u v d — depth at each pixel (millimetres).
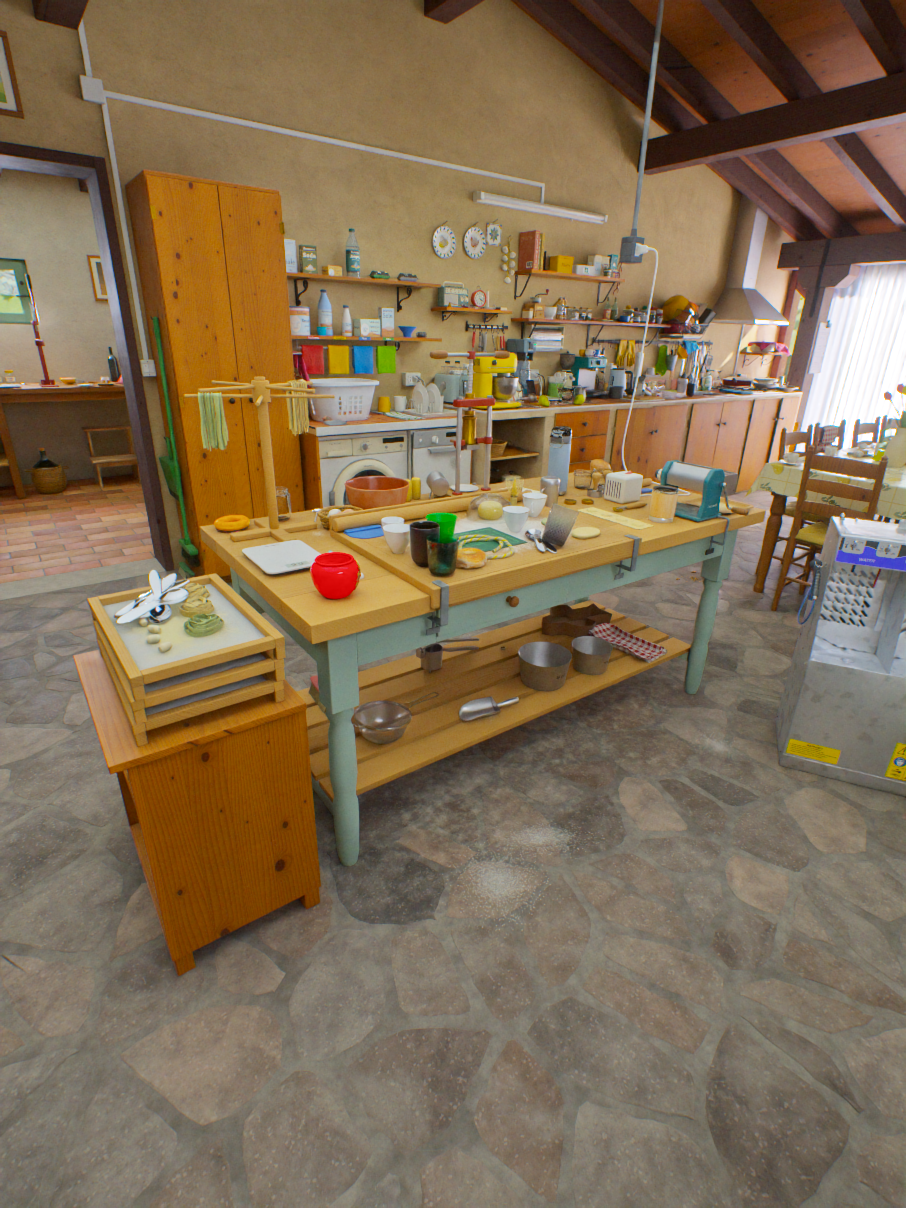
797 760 2139
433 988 1404
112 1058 1255
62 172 3020
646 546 1910
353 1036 1305
